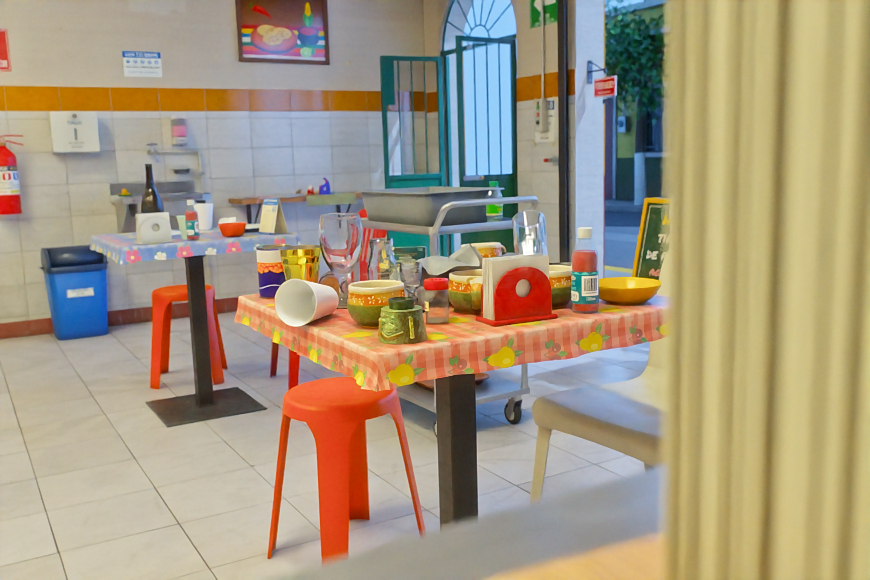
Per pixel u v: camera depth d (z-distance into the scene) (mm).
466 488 1761
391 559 251
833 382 150
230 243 3252
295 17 5930
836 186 146
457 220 3107
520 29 5422
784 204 164
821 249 150
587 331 1457
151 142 5544
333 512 2024
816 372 153
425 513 2473
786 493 165
